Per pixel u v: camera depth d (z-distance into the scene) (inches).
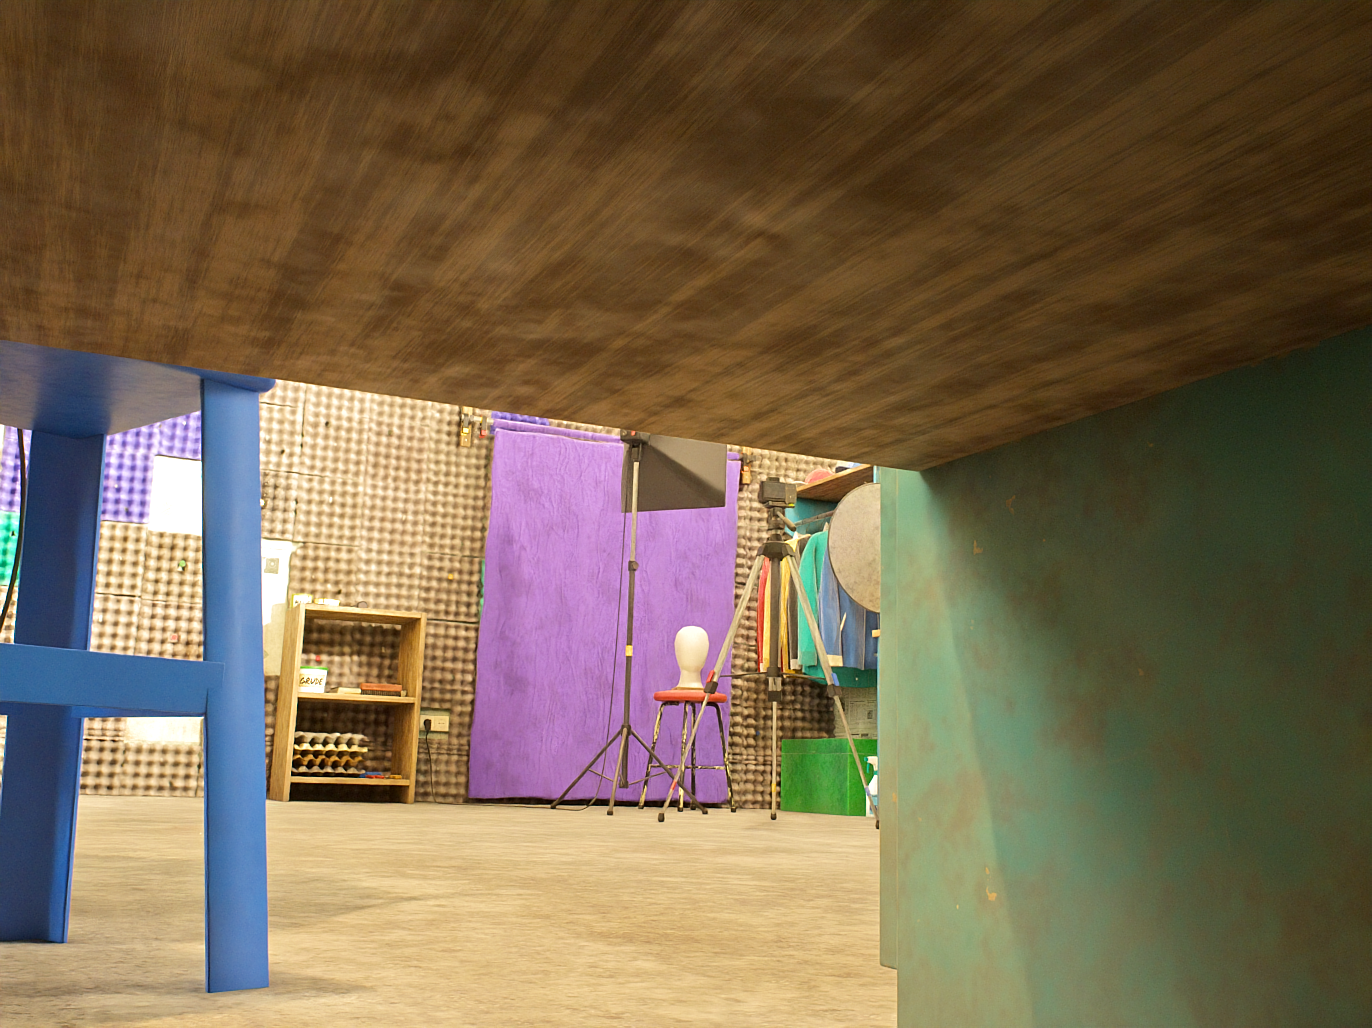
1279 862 17.36
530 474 251.75
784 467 279.70
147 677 35.77
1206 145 12.37
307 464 238.21
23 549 45.13
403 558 242.90
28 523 45.22
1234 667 18.37
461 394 21.38
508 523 248.29
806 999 37.59
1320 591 17.24
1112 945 19.85
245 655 38.13
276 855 89.21
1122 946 19.67
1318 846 16.86
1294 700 17.42
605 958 44.62
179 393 40.34
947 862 23.65
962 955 22.99
